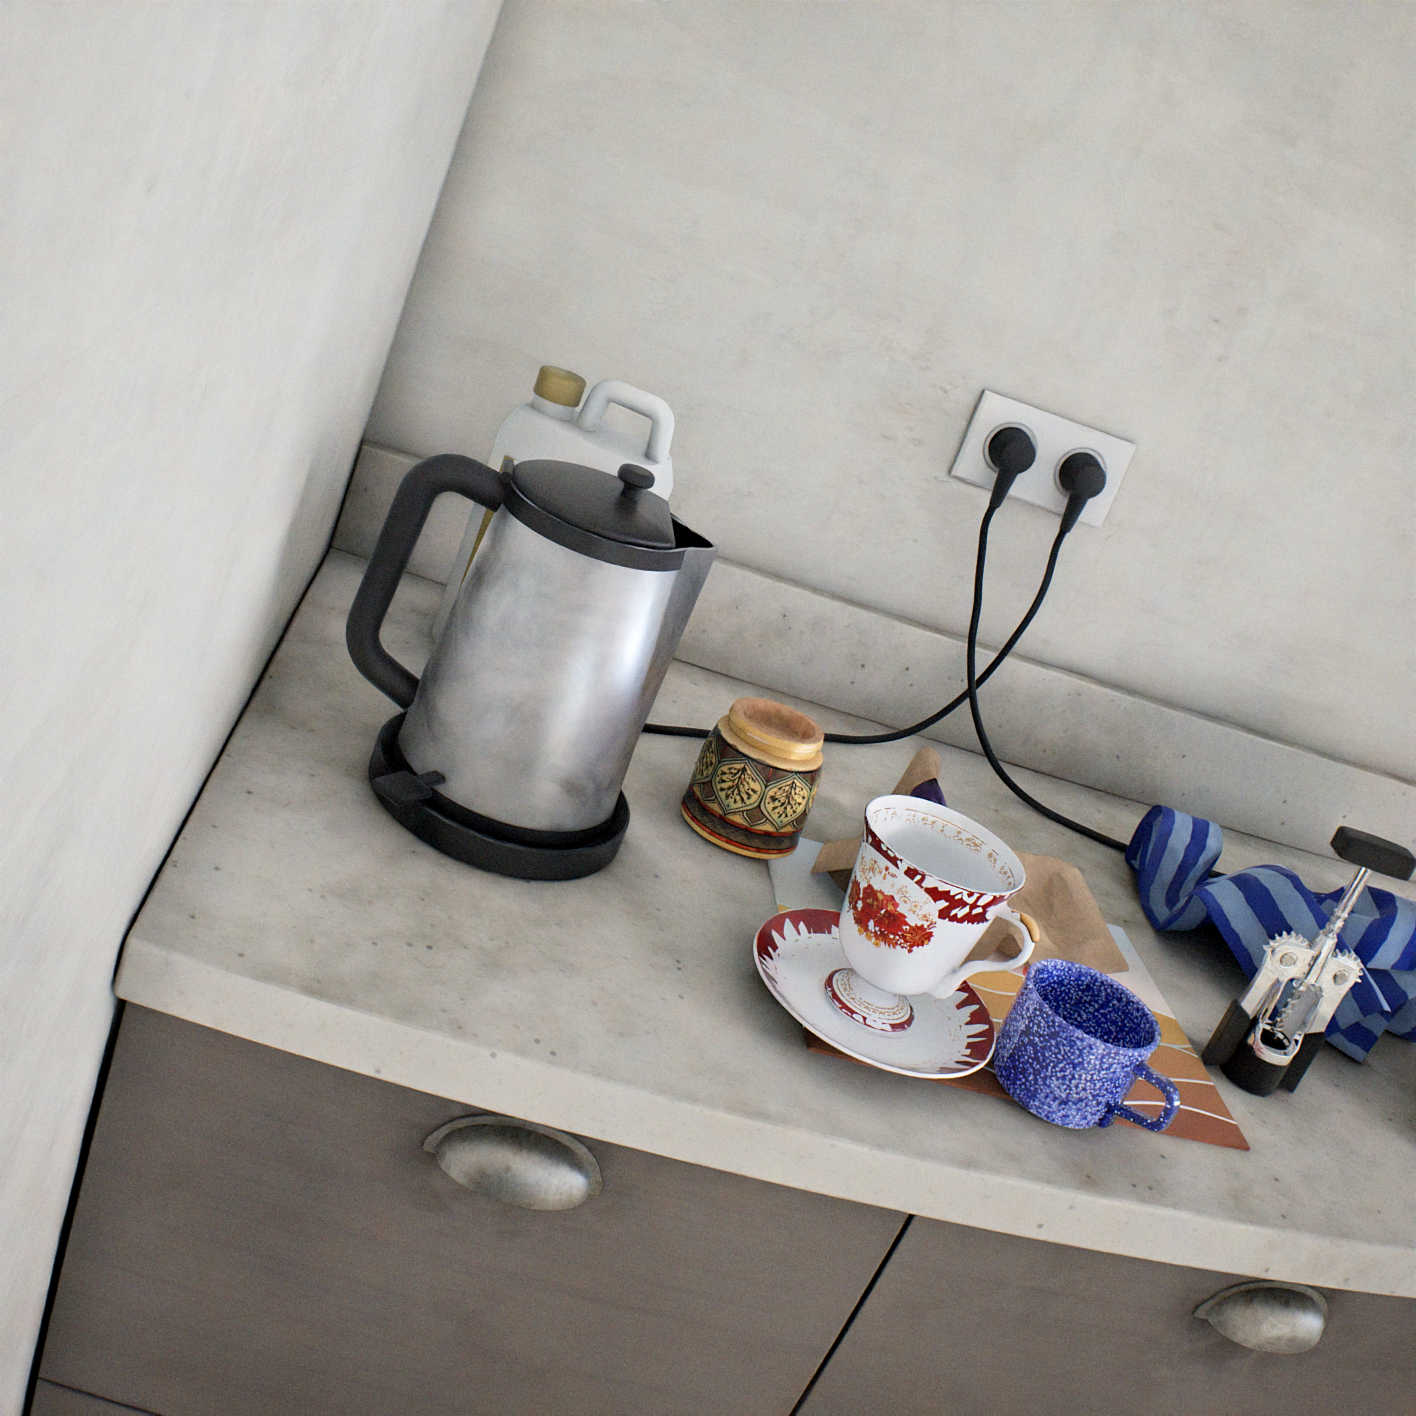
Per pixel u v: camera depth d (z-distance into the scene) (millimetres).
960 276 1234
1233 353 1256
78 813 474
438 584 1271
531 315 1236
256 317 519
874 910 793
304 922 749
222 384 495
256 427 608
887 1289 800
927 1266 796
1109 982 844
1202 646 1326
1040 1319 811
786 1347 810
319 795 875
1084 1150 777
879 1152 725
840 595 1305
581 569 838
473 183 1207
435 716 878
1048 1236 743
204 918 721
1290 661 1333
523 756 855
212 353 459
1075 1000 854
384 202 809
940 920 775
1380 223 1228
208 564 597
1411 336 1255
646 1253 788
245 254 458
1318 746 1357
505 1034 718
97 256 297
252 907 745
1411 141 1210
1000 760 1328
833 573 1300
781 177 1210
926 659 1299
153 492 436
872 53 1186
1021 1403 831
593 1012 761
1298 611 1320
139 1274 789
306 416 780
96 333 316
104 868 567
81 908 538
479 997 740
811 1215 783
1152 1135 811
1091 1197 738
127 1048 746
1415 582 1316
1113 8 1179
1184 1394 836
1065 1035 777
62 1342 805
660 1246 786
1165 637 1323
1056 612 1314
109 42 258
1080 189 1217
